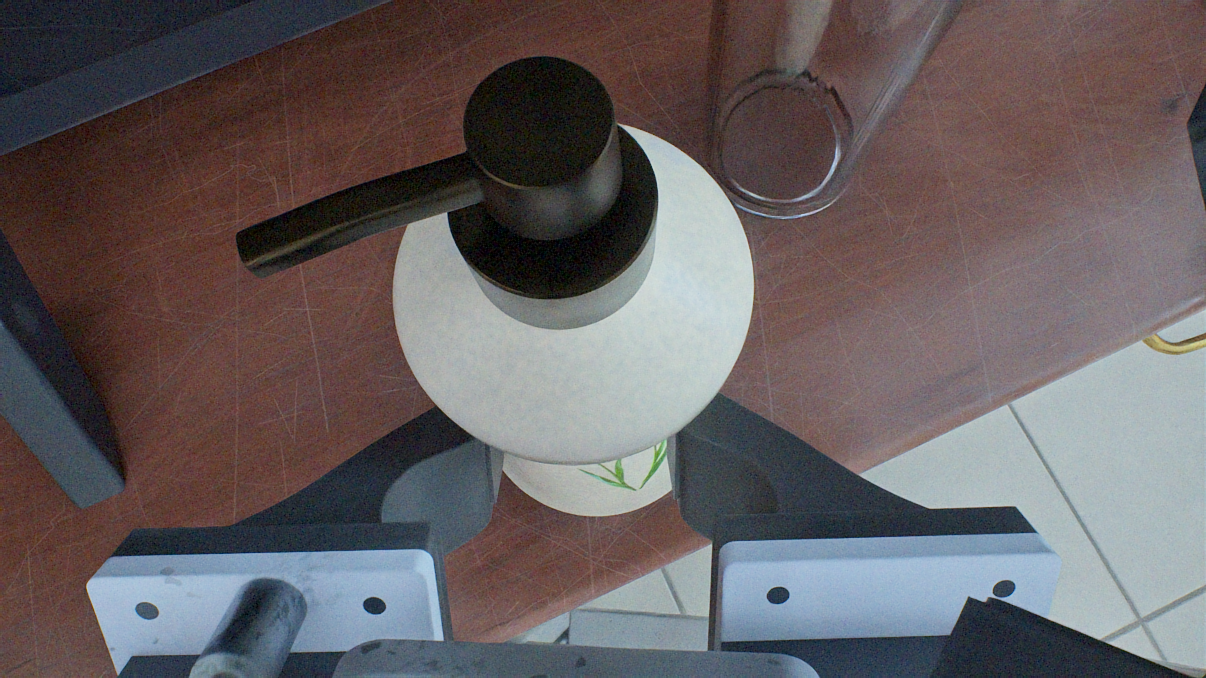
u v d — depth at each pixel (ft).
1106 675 0.184
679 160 0.484
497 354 0.427
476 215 0.372
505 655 0.274
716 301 0.448
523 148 0.304
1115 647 0.192
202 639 0.331
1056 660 0.193
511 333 0.419
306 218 0.314
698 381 0.445
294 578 0.319
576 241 0.366
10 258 0.819
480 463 0.503
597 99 0.309
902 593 0.327
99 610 0.324
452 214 0.372
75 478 0.832
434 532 0.345
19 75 0.685
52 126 0.752
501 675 0.266
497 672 0.267
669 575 2.553
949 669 0.208
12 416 0.794
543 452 0.443
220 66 0.776
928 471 2.616
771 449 0.468
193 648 0.333
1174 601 2.471
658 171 0.463
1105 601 2.479
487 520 0.522
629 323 0.418
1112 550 2.522
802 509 0.405
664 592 2.538
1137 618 2.461
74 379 0.839
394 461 0.464
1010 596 0.328
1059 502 2.571
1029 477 2.598
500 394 0.435
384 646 0.274
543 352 0.419
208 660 0.282
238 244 0.314
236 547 0.334
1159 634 2.445
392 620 0.328
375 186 0.317
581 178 0.301
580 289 0.359
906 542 0.328
